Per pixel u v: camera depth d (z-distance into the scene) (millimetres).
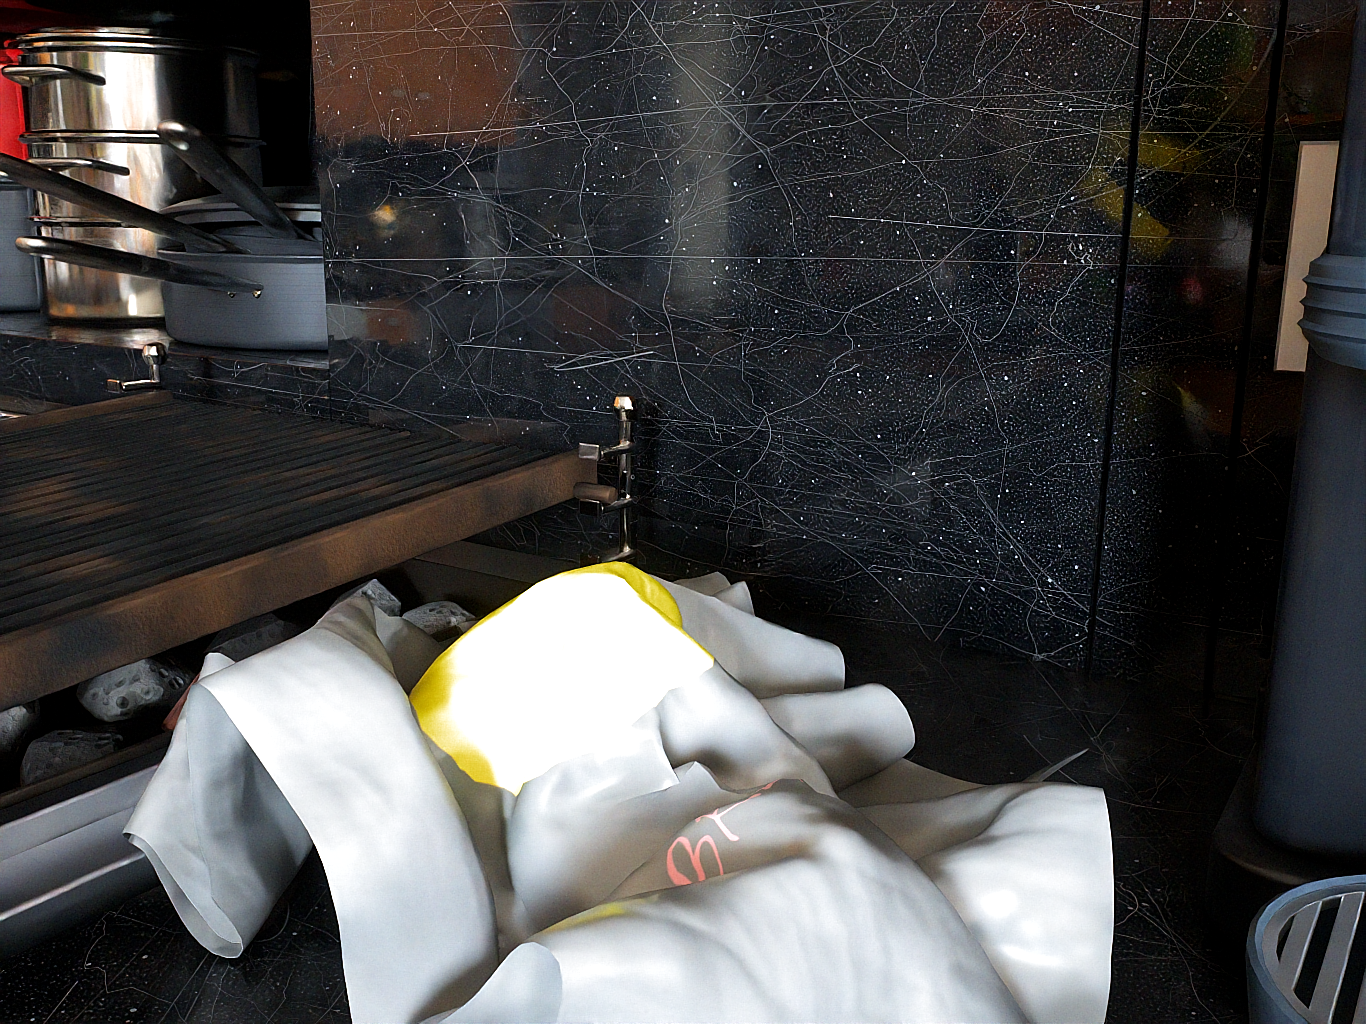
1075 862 310
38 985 331
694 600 414
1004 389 563
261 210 838
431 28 705
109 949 347
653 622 331
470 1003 248
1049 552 565
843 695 393
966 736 492
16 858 387
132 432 693
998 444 569
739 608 462
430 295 743
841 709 390
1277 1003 262
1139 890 382
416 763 300
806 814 279
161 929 357
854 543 618
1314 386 321
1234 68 489
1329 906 306
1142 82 509
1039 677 556
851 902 263
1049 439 556
